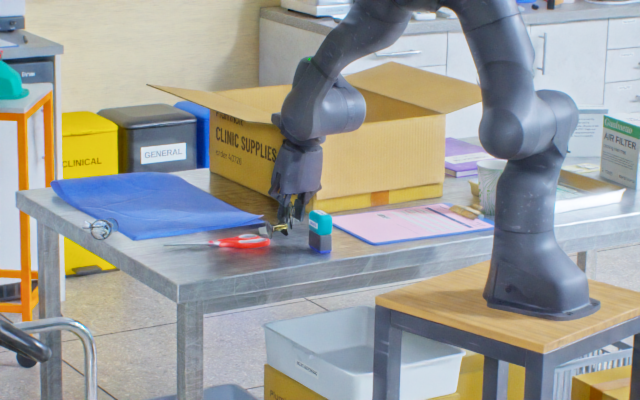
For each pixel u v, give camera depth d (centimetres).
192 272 337.6
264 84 691.6
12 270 573.1
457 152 433.8
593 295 332.5
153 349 562.5
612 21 713.4
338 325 426.6
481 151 435.4
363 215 379.4
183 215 376.4
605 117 415.8
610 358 457.6
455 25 667.4
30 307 538.3
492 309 322.9
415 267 364.3
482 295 330.2
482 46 317.2
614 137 413.4
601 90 719.4
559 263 321.6
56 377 403.9
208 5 677.0
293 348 400.3
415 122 388.1
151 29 666.7
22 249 532.7
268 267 341.8
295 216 372.7
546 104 317.9
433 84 413.7
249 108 390.7
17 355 542.4
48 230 393.6
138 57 666.7
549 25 696.7
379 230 368.0
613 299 330.3
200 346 340.1
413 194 393.1
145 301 610.2
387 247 357.1
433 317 320.3
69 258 632.4
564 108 321.6
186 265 342.0
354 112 350.1
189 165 649.0
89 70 657.3
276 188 364.8
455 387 400.1
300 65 355.2
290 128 346.2
